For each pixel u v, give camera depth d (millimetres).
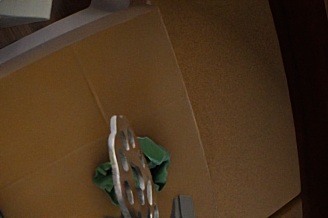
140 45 357
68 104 364
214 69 718
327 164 927
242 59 727
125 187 124
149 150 381
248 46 716
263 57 740
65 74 349
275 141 864
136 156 145
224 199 890
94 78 360
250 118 805
